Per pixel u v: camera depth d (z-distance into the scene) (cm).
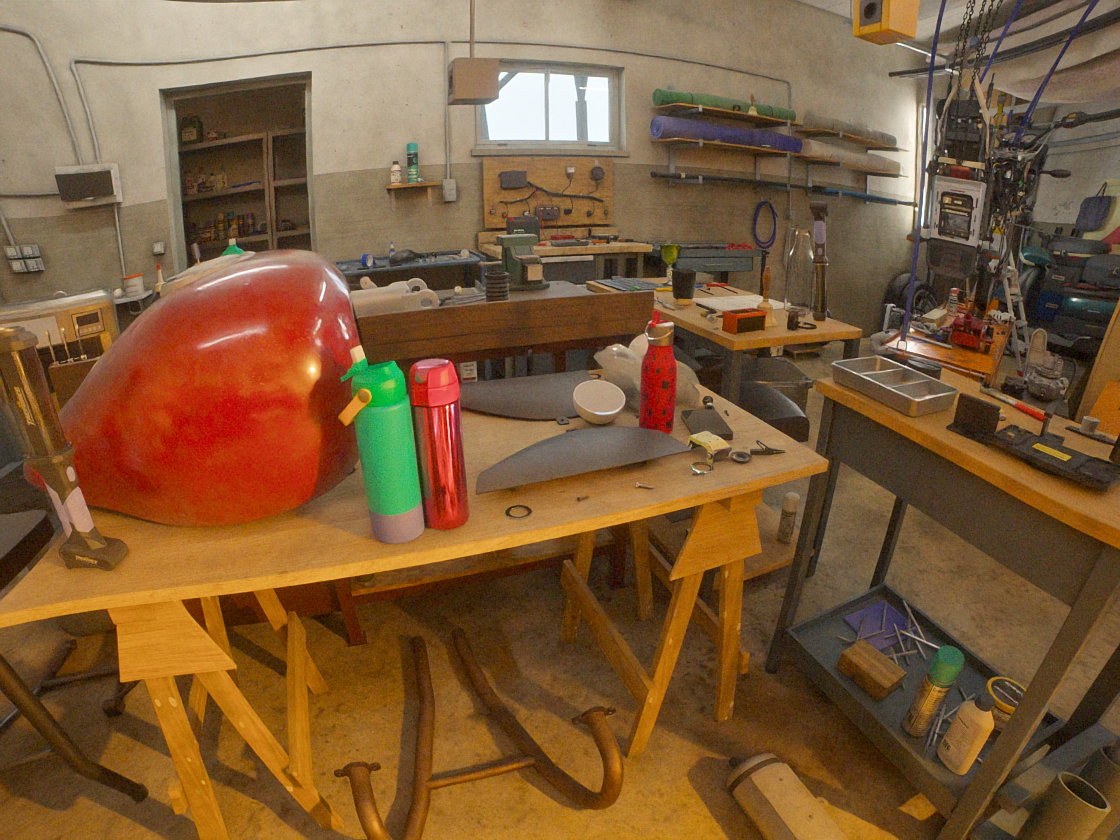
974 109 239.0
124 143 245.8
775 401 165.9
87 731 114.9
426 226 329.3
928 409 95.8
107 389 63.8
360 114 291.3
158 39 234.2
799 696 134.8
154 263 276.0
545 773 114.7
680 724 130.5
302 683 114.0
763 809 95.8
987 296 343.7
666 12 325.1
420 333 129.8
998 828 84.4
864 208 439.0
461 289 192.1
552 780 113.0
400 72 289.6
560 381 123.4
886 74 400.1
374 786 111.7
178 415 63.9
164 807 99.4
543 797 111.5
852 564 187.0
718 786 111.5
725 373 141.3
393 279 333.6
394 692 140.6
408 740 125.7
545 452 90.8
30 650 138.0
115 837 94.1
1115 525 58.8
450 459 74.9
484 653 156.2
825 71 379.8
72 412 66.0
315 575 69.5
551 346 147.2
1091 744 86.7
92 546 63.4
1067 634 65.7
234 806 101.2
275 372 67.6
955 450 83.3
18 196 235.8
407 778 114.8
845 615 142.6
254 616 147.0
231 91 267.7
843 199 427.7
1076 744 86.6
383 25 274.7
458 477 76.7
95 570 63.9
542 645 159.4
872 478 106.3
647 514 84.7
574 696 141.1
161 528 75.2
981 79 262.4
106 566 63.7
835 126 375.8
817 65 375.6
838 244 441.2
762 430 108.5
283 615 126.2
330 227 309.5
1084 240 429.8
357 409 67.8
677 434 107.4
